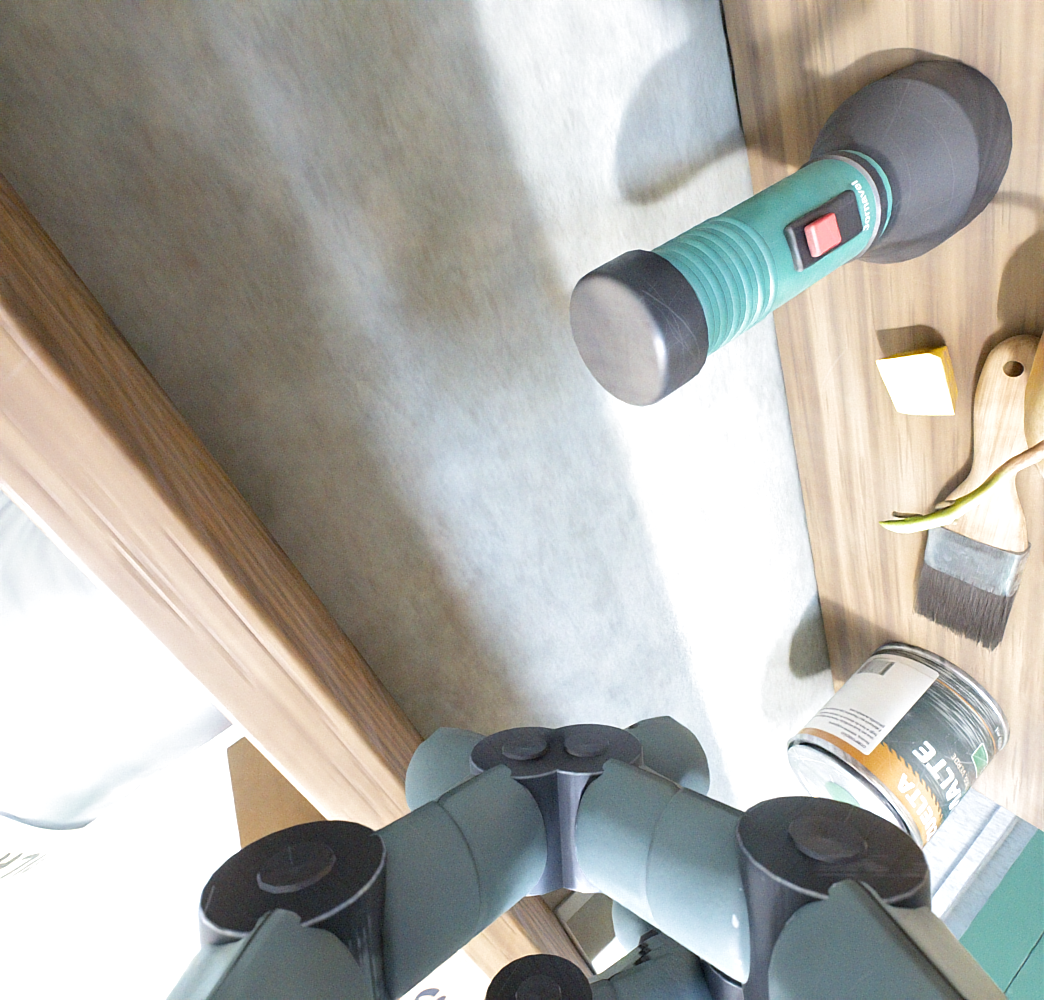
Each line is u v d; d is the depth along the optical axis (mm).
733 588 472
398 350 282
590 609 395
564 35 283
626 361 215
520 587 359
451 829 68
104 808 161
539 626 376
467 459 317
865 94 257
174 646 121
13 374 97
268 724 136
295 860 60
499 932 199
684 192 344
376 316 273
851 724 435
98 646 138
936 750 413
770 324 412
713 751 522
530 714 392
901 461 384
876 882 53
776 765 589
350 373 273
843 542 470
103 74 204
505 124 280
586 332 227
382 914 59
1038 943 1111
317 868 59
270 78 228
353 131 248
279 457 267
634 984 88
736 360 404
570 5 281
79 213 210
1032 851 1227
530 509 347
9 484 100
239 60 222
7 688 132
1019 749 440
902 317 332
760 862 57
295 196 243
